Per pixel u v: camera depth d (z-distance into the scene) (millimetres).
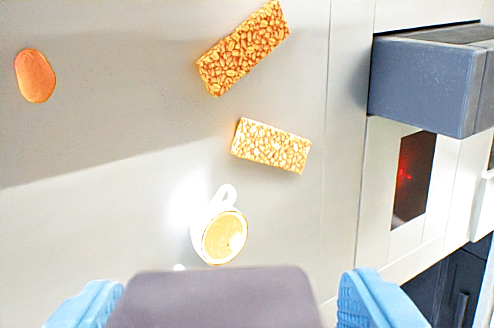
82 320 115
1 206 383
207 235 476
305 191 615
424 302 1416
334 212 668
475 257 1221
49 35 366
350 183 671
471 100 518
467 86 511
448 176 848
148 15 411
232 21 467
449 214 901
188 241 518
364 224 724
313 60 552
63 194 413
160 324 57
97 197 434
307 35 534
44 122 384
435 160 801
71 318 114
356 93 618
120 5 393
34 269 417
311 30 535
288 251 631
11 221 392
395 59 585
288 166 560
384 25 612
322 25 543
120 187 446
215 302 62
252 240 581
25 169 386
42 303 432
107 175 434
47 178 400
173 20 427
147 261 492
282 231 611
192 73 457
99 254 454
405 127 713
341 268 724
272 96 529
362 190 693
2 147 370
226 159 516
